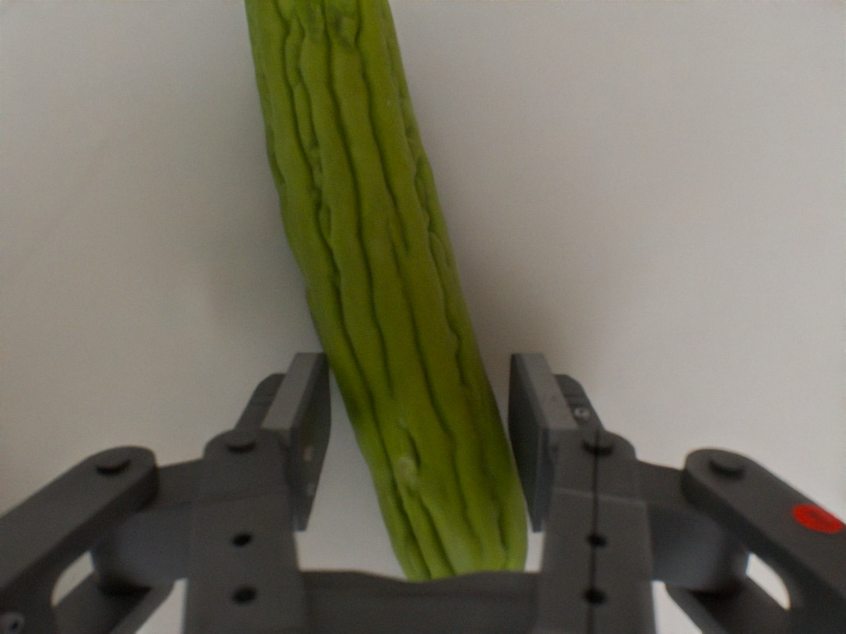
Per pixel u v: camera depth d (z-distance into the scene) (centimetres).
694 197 16.9
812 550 7.9
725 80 17.4
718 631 9.3
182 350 16.0
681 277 16.6
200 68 17.1
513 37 17.4
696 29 17.6
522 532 12.9
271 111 14.1
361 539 15.5
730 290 16.5
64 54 17.1
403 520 12.9
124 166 16.7
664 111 17.2
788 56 17.5
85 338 16.0
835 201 17.0
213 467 9.6
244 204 16.6
